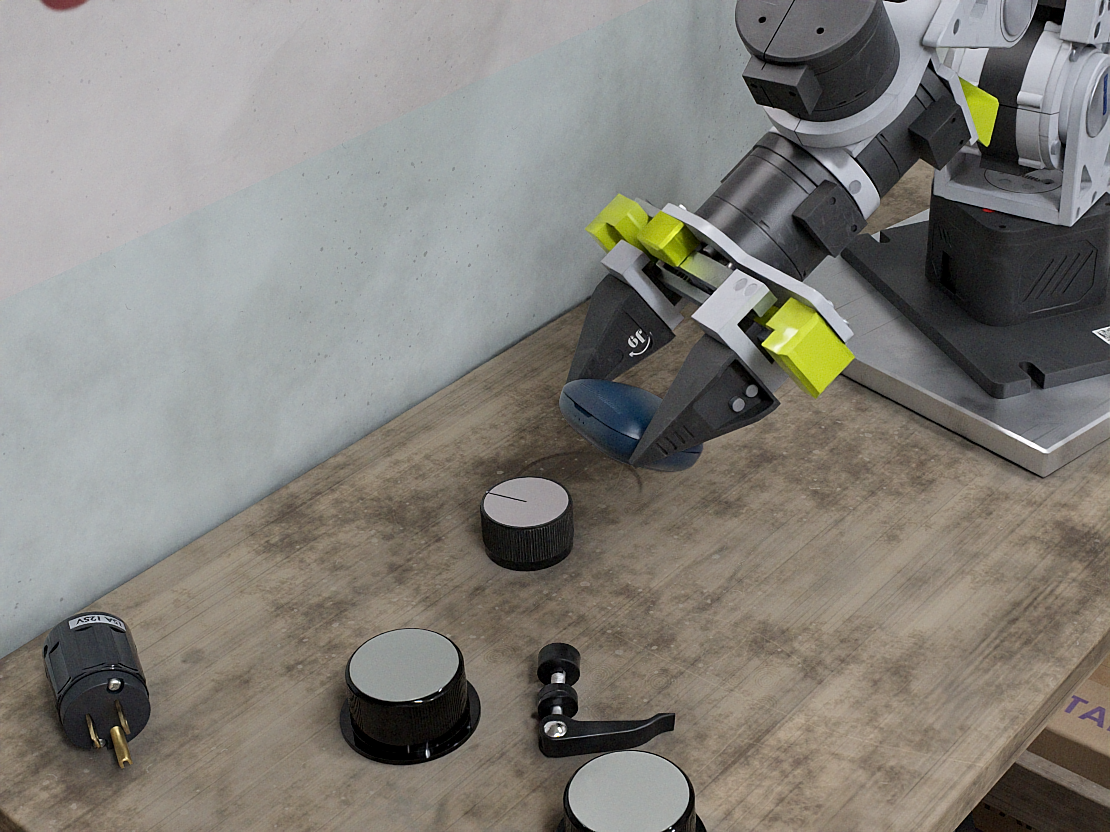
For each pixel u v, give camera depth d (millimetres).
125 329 777
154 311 787
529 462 887
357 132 848
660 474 872
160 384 804
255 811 689
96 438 785
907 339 938
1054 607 770
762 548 817
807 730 712
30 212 719
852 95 681
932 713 716
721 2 1045
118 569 821
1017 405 878
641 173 1039
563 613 783
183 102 761
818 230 709
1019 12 742
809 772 691
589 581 802
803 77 659
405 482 878
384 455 900
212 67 766
